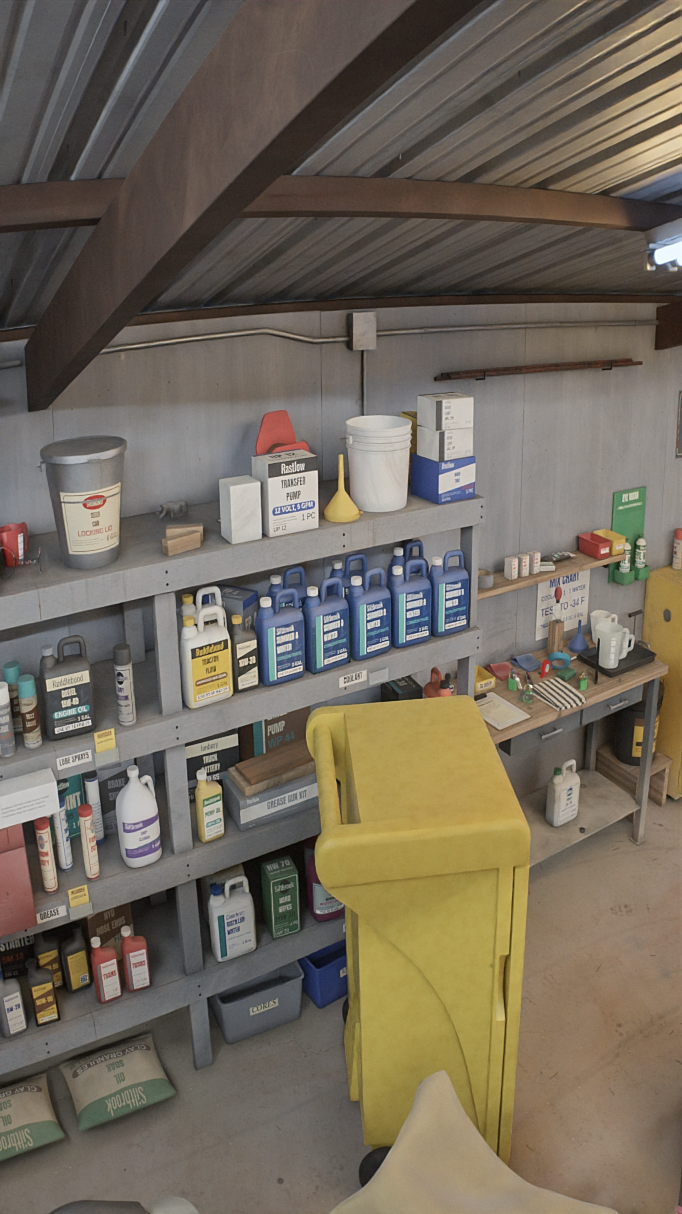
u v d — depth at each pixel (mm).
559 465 4762
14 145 1678
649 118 2148
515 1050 2946
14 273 2664
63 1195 2996
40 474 3293
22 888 2864
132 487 3512
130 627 3535
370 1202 2031
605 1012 3878
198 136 1386
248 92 1202
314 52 1026
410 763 3027
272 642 3350
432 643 3750
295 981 3808
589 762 5324
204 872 3373
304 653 3451
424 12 865
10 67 1372
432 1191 2112
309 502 3314
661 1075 3521
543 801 5054
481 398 4375
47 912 3039
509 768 5051
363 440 3475
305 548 3317
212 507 3623
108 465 2898
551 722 4381
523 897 2780
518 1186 2359
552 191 2716
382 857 2682
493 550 4628
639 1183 3057
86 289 2172
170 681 3170
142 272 1730
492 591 4414
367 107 1905
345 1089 3538
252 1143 3283
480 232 3161
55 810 2880
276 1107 3447
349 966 3595
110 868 3237
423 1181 2119
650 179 2702
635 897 4601
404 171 2366
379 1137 3024
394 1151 2113
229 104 1264
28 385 3147
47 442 3282
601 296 4703
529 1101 3455
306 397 3853
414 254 3379
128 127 1750
